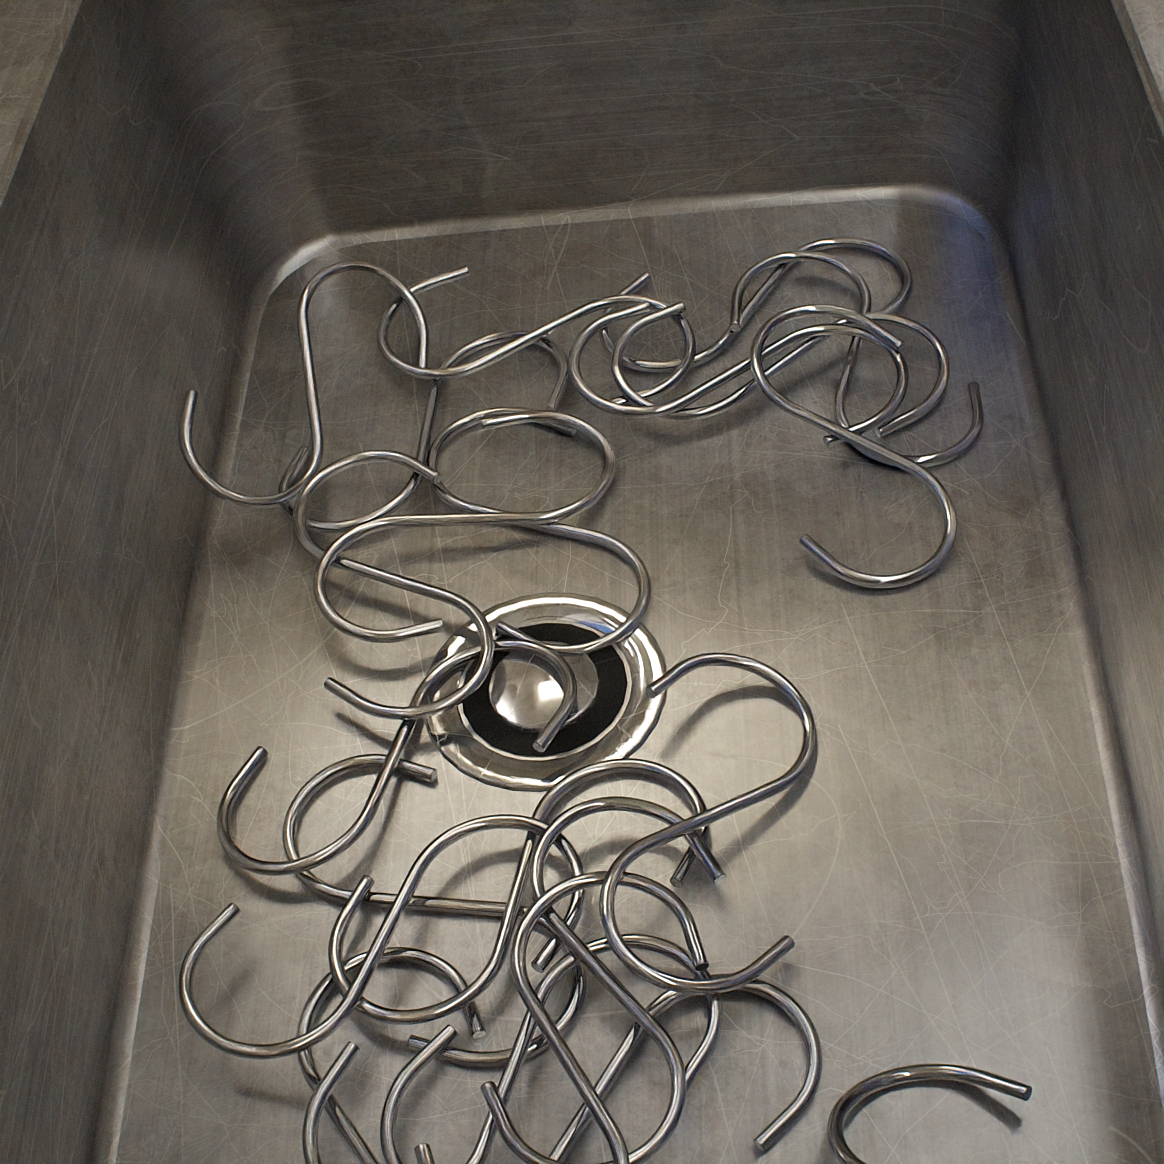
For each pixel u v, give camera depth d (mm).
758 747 652
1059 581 685
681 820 619
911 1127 551
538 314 817
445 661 685
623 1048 573
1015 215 783
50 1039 552
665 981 571
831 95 812
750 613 692
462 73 806
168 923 630
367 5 781
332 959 600
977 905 600
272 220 847
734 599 697
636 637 689
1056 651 664
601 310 814
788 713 660
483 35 792
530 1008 567
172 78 760
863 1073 565
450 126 826
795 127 825
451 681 685
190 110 778
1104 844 609
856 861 616
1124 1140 539
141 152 718
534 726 665
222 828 644
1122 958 580
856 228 832
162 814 660
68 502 616
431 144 833
